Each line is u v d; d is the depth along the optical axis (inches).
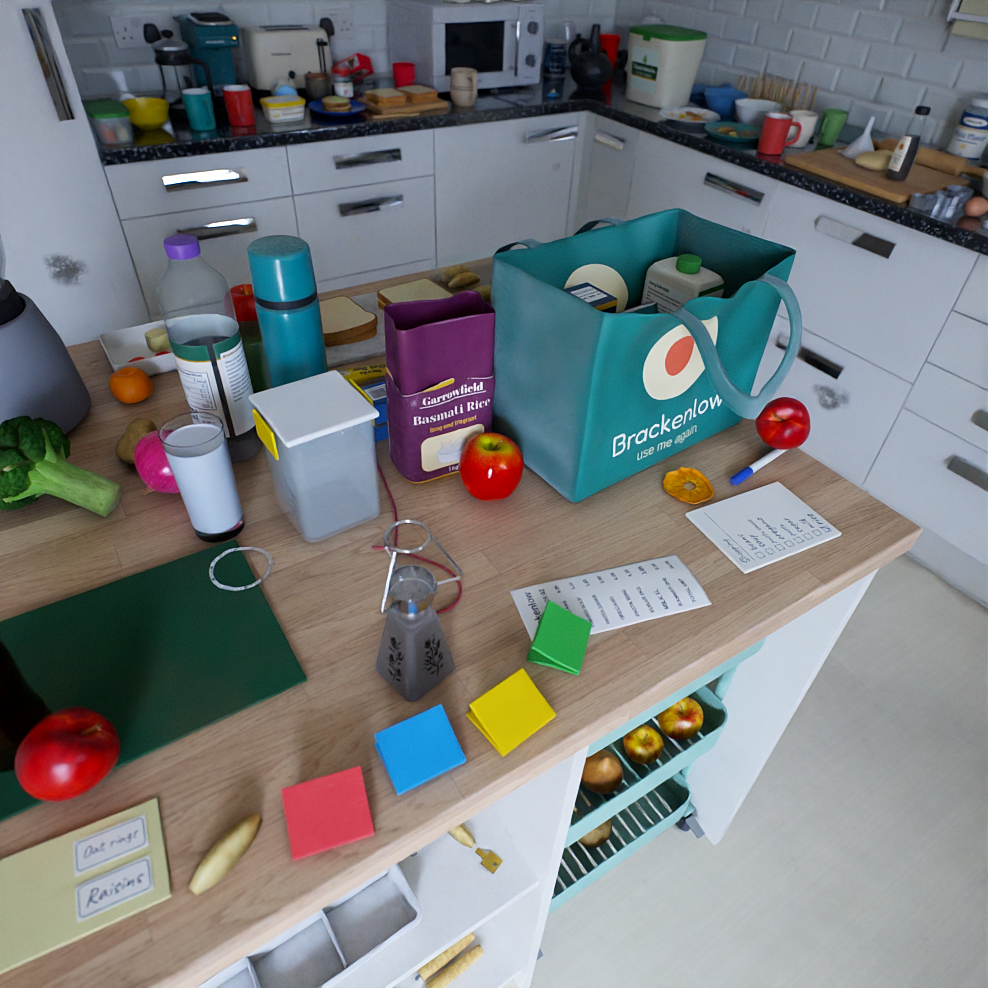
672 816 52.45
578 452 31.49
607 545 31.49
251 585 28.65
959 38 79.71
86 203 74.49
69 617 27.06
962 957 51.76
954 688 69.56
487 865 37.04
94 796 22.07
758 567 30.73
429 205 96.12
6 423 29.55
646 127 91.99
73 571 29.03
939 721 66.66
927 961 51.46
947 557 79.72
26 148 69.20
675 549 31.48
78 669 25.33
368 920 34.83
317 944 33.96
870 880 55.53
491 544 31.23
